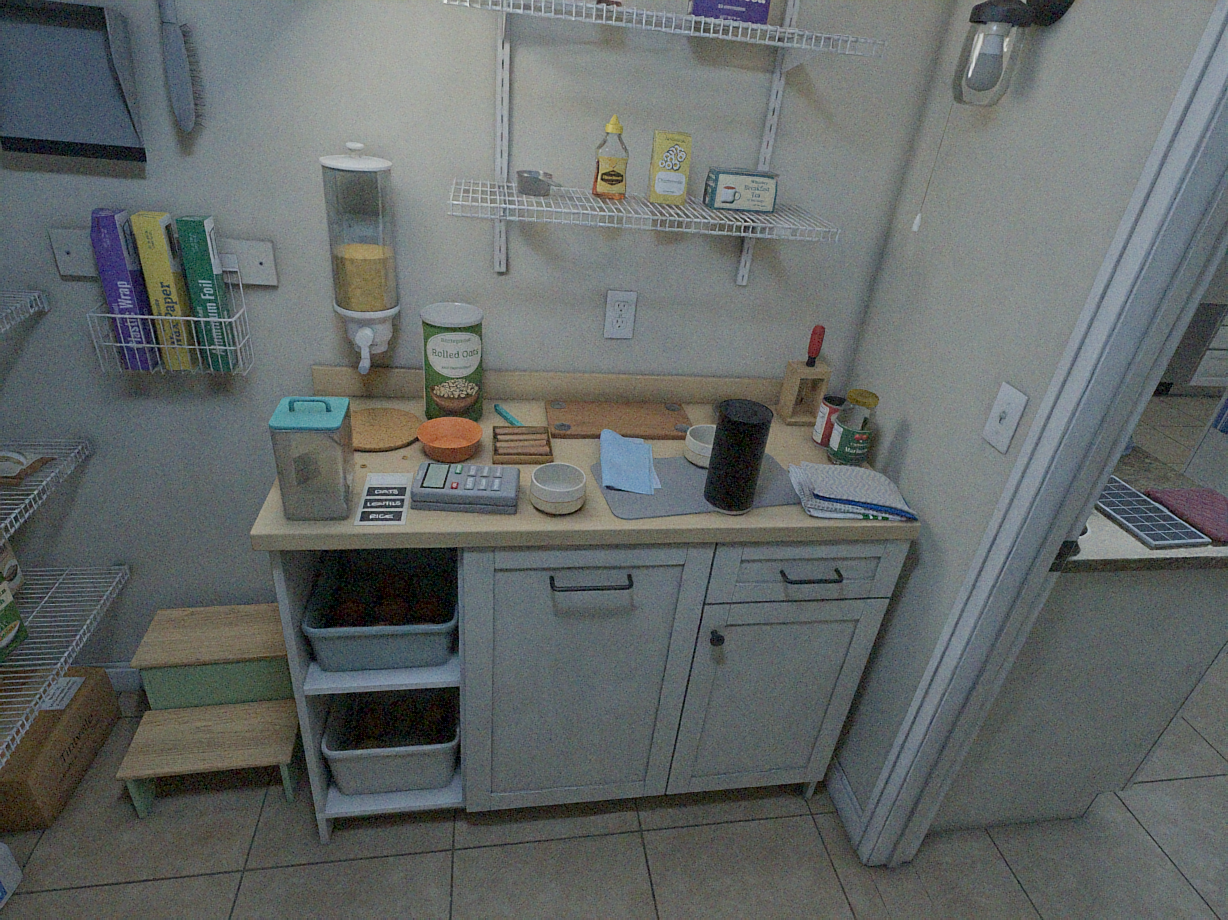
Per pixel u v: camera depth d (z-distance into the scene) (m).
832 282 1.725
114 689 1.972
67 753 1.688
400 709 1.818
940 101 1.492
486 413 1.649
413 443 1.497
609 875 1.677
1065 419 1.155
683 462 1.537
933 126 1.514
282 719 1.762
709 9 1.275
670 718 1.616
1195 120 0.948
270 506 1.256
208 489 1.730
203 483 1.720
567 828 1.767
